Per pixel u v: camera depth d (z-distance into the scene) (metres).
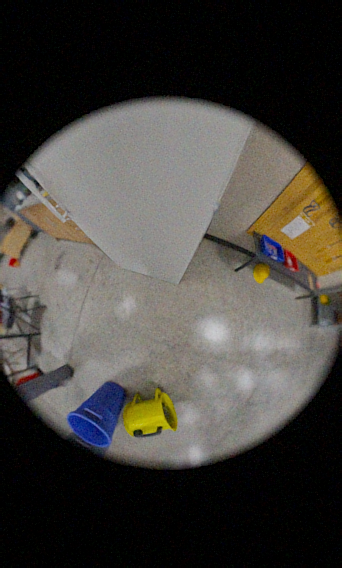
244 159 0.326
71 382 0.755
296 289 1.095
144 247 0.524
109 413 0.431
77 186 0.201
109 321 1.000
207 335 0.973
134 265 0.881
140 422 0.435
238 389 0.773
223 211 0.801
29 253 1.271
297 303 1.032
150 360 0.906
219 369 0.867
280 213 0.508
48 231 0.966
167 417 0.529
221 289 1.096
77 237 0.975
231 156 0.090
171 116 0.051
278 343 0.897
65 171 0.140
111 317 1.012
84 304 1.038
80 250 1.227
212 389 0.800
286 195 0.360
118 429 0.589
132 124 0.064
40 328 0.914
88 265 1.164
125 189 0.216
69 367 0.807
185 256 0.489
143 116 0.052
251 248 1.072
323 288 0.779
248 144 0.228
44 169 0.109
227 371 0.855
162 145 0.102
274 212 0.536
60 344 0.888
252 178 0.415
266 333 0.948
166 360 0.908
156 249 0.509
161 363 0.899
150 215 0.300
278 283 1.119
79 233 0.865
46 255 1.230
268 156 0.228
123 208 0.289
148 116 0.052
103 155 0.120
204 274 1.138
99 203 0.276
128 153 0.121
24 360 0.707
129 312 1.030
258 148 0.219
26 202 0.377
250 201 0.586
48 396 0.597
